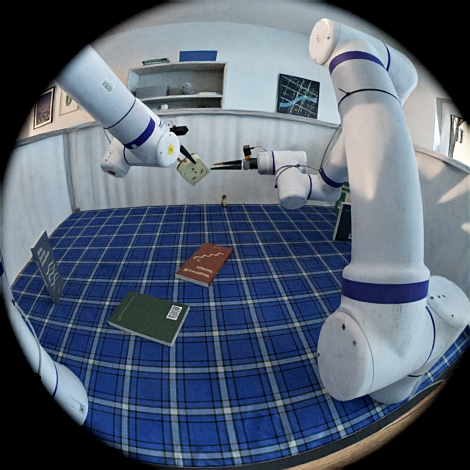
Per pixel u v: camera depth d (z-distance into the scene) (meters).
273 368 0.480
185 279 0.746
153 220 1.132
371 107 0.267
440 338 0.248
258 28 1.412
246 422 0.349
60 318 0.492
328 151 1.335
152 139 0.484
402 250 0.253
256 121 1.183
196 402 0.383
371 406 0.352
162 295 0.672
